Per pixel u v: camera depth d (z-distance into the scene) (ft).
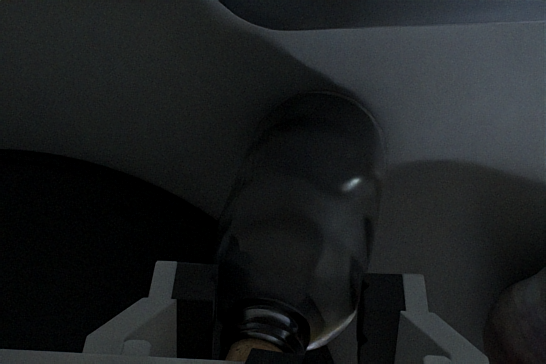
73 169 1.174
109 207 1.142
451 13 0.890
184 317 0.881
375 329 0.881
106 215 1.132
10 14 1.112
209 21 1.075
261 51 1.082
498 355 1.086
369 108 1.093
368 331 0.882
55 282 1.044
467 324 1.213
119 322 0.839
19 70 1.146
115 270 1.080
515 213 1.126
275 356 0.769
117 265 1.086
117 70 1.124
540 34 1.020
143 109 1.143
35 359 0.760
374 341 0.887
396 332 0.881
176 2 1.071
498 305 1.103
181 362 0.765
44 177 1.160
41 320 1.005
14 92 1.161
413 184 1.130
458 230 1.150
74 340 1.000
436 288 1.195
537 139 1.077
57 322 1.008
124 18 1.091
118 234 1.117
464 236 1.153
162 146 1.163
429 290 1.198
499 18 0.890
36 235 1.088
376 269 1.196
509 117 1.070
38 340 0.987
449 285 1.189
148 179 1.189
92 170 1.177
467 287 1.186
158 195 1.179
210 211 1.196
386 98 1.084
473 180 1.115
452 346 0.830
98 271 1.071
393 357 0.893
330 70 1.079
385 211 1.154
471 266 1.171
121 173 1.185
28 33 1.120
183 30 1.086
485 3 0.882
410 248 1.173
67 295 1.036
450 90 1.067
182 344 0.893
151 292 0.877
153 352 0.864
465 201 1.130
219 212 1.194
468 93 1.065
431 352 0.843
